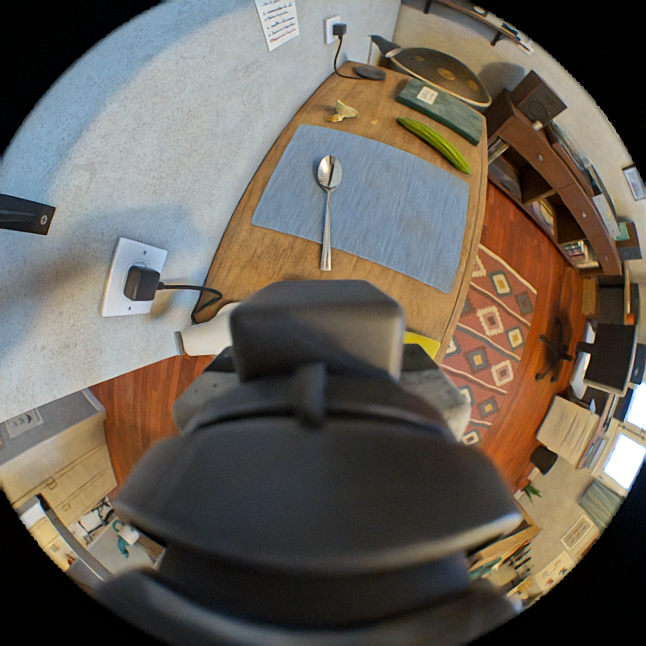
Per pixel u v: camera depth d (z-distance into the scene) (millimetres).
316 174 331
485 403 1141
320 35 145
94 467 1074
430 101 279
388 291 346
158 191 170
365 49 305
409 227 331
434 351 325
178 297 302
